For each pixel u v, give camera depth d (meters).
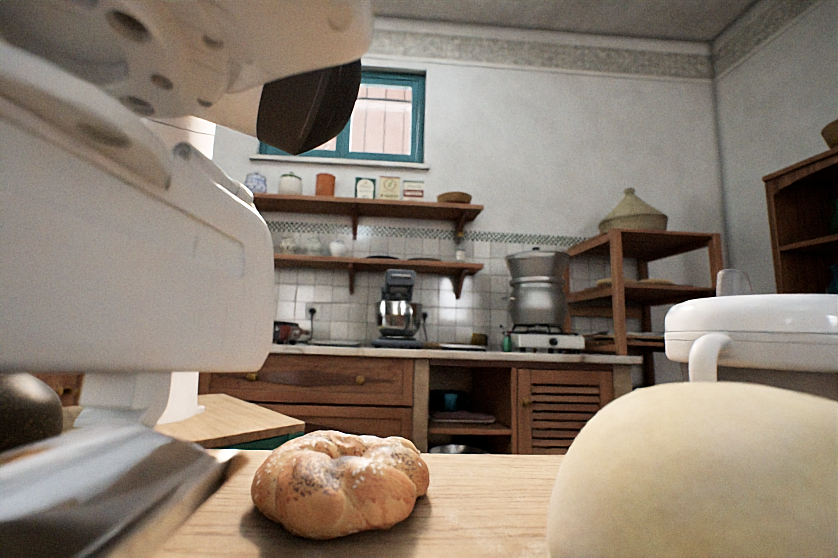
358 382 1.356
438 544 0.150
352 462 0.165
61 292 0.086
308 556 0.139
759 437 0.090
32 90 0.075
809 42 1.845
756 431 0.091
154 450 0.102
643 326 2.098
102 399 0.113
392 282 1.518
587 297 1.848
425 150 2.182
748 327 0.168
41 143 0.085
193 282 0.126
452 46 2.288
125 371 0.104
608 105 2.303
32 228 0.081
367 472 0.159
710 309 0.182
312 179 2.114
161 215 0.117
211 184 0.137
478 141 2.212
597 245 1.791
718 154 2.304
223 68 0.121
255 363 0.161
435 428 1.394
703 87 2.364
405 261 1.857
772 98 2.011
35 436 0.150
